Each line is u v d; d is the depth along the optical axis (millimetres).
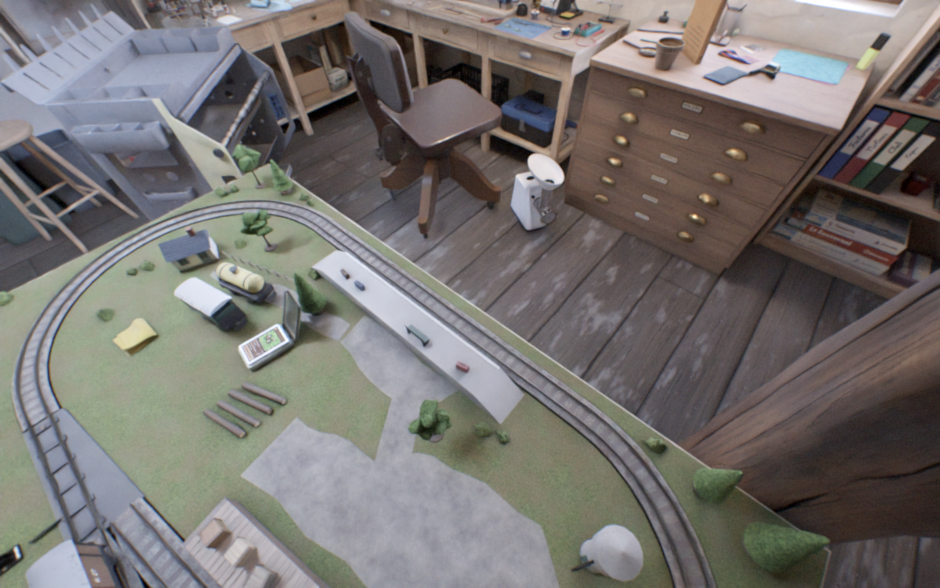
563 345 1764
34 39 1890
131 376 847
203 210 1190
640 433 751
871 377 456
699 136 1633
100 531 652
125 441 759
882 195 1665
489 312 1887
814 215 1882
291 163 2726
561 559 627
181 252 1001
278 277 1021
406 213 2364
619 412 777
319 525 663
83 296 993
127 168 1314
